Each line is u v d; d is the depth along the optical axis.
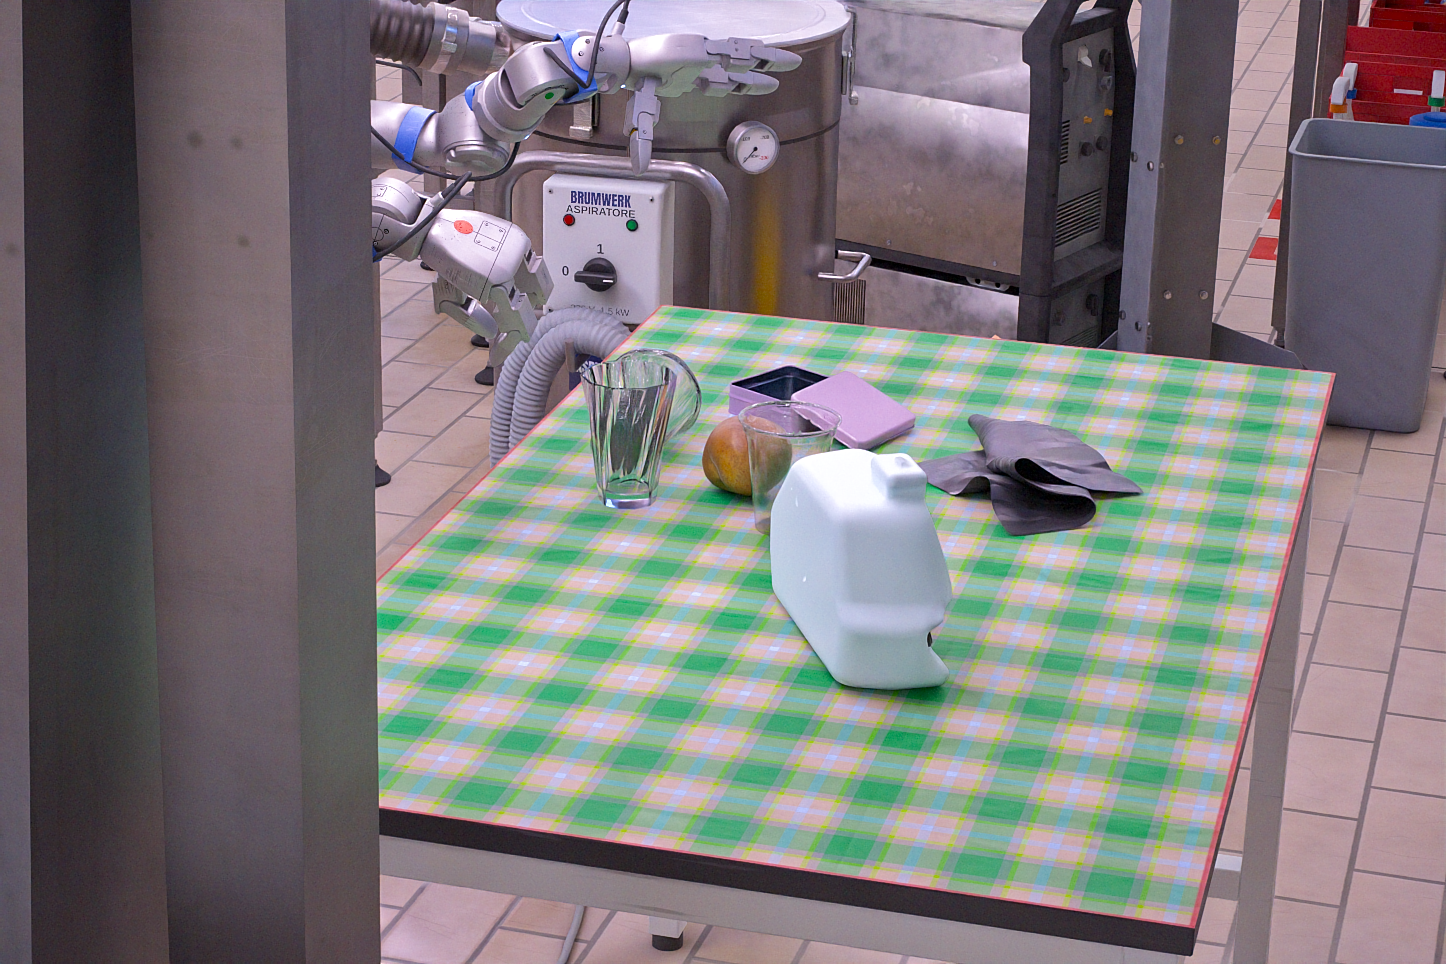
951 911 2.059
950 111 5.085
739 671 2.402
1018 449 2.880
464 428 5.389
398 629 2.467
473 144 2.852
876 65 5.155
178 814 1.544
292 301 1.426
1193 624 2.516
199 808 1.539
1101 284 5.331
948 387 3.106
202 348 1.447
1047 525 2.722
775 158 3.662
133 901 1.611
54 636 1.463
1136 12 9.229
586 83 2.767
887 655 2.340
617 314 3.617
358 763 1.588
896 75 5.134
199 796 1.536
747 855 2.099
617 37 2.793
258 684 1.503
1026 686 2.387
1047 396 3.085
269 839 1.533
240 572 1.484
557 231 3.599
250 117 1.398
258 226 1.416
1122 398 3.085
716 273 3.604
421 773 2.212
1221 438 2.972
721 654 2.433
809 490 2.405
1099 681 2.399
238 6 1.381
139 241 1.478
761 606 2.532
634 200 3.562
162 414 1.466
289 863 1.534
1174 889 2.065
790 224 3.767
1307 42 5.655
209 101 1.402
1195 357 5.253
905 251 5.217
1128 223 5.038
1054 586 2.590
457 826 2.144
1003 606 2.544
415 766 2.223
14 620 1.435
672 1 3.875
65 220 1.399
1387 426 5.479
